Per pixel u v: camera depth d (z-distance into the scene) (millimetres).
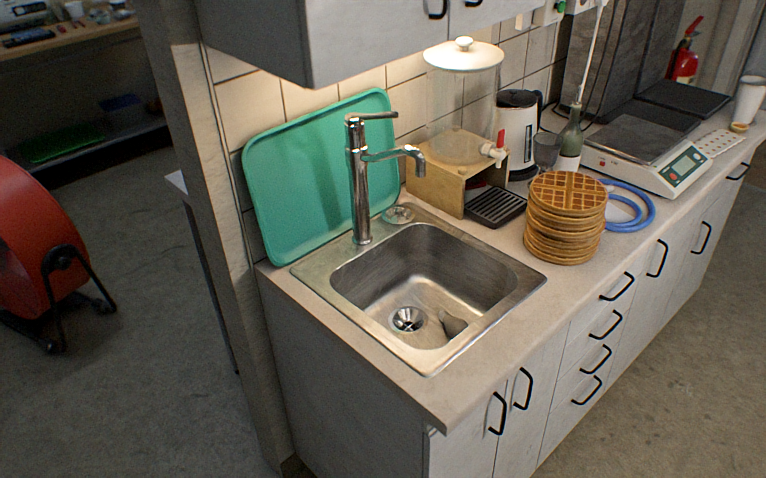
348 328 1192
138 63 3729
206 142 1139
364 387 1196
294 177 1312
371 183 1486
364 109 1392
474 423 1212
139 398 2163
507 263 1341
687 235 1851
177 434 2034
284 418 1731
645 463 1896
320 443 1601
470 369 1098
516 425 1431
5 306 2397
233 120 1158
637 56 1863
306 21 788
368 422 1267
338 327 1195
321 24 805
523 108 1523
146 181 3425
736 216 2977
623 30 1714
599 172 1655
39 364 2311
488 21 1063
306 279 1313
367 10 852
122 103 3494
